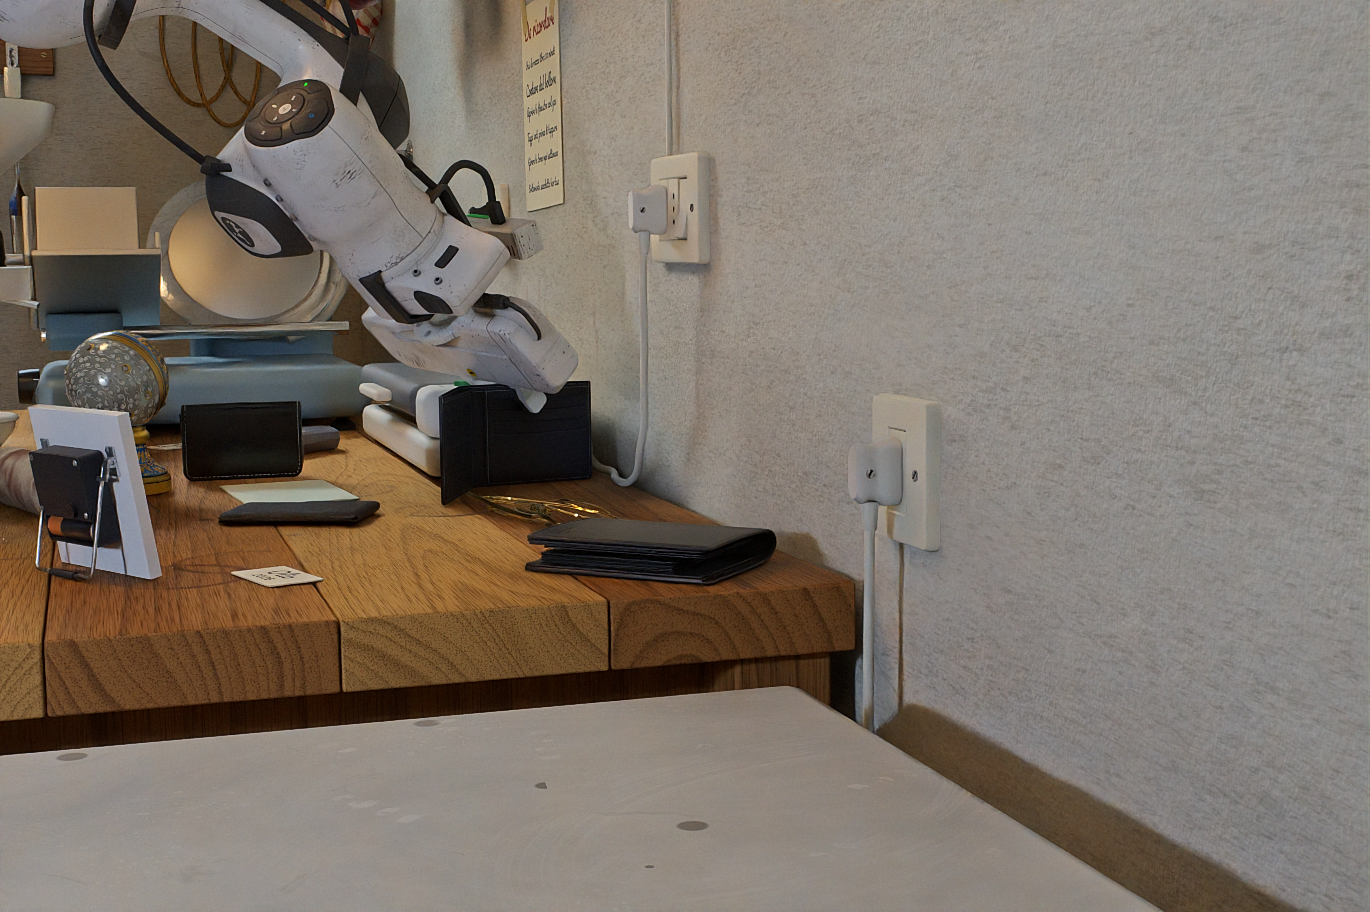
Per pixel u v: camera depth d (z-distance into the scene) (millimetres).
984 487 922
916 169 981
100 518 1081
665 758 805
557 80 1704
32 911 627
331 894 640
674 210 1360
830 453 1114
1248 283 704
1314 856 681
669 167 1365
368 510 1321
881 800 741
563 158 1702
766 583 1055
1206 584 740
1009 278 887
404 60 2510
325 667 967
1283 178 681
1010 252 885
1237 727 724
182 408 1541
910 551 1010
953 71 934
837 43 1075
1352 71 641
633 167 1486
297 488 1485
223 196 1368
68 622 965
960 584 953
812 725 858
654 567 1073
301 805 743
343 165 1301
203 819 726
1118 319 795
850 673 1100
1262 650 706
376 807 739
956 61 930
